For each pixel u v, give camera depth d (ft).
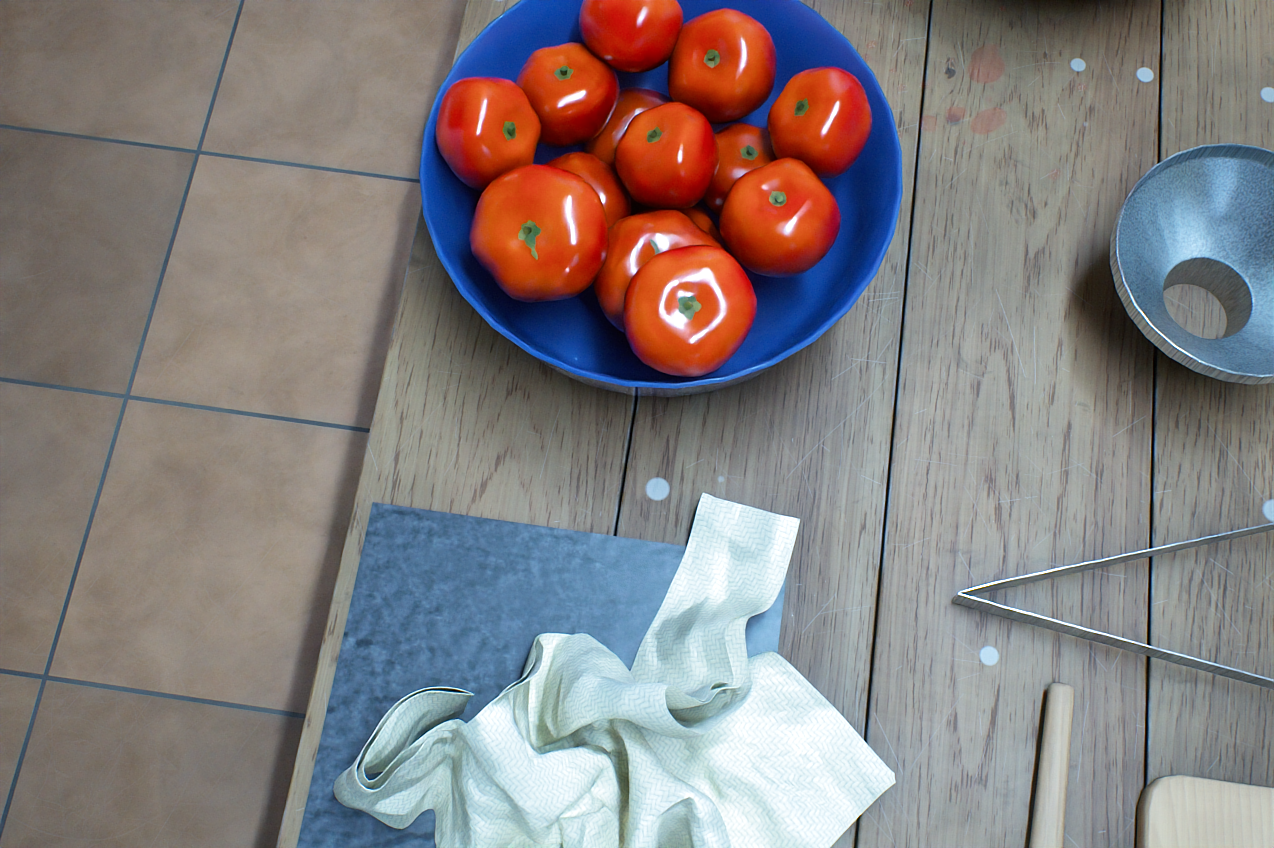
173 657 4.921
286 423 5.226
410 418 2.592
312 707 2.407
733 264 2.227
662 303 2.192
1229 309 2.667
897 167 2.408
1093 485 2.559
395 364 2.629
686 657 2.352
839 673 2.436
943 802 2.362
